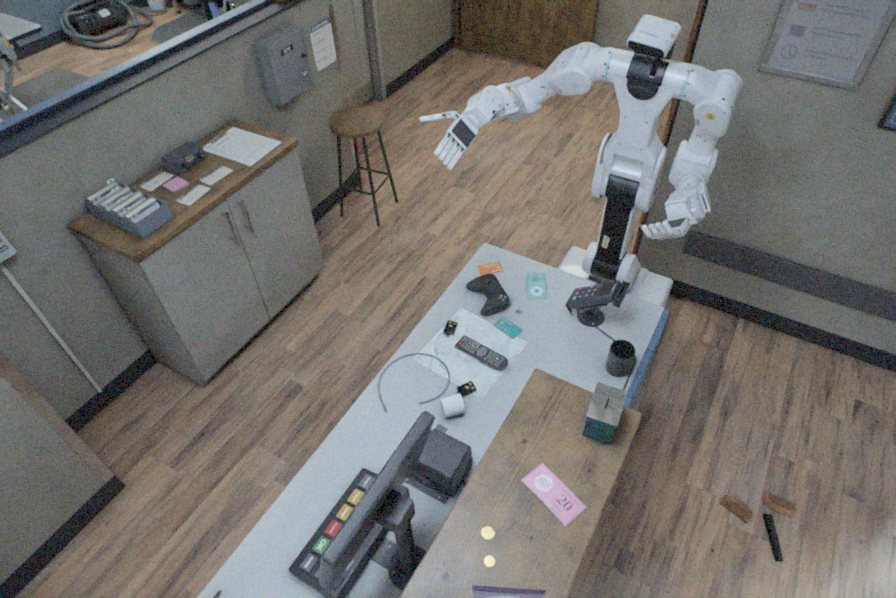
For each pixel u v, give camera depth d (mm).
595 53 1885
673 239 3015
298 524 1472
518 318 1930
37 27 3664
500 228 3644
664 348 2980
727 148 2574
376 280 3347
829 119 2300
